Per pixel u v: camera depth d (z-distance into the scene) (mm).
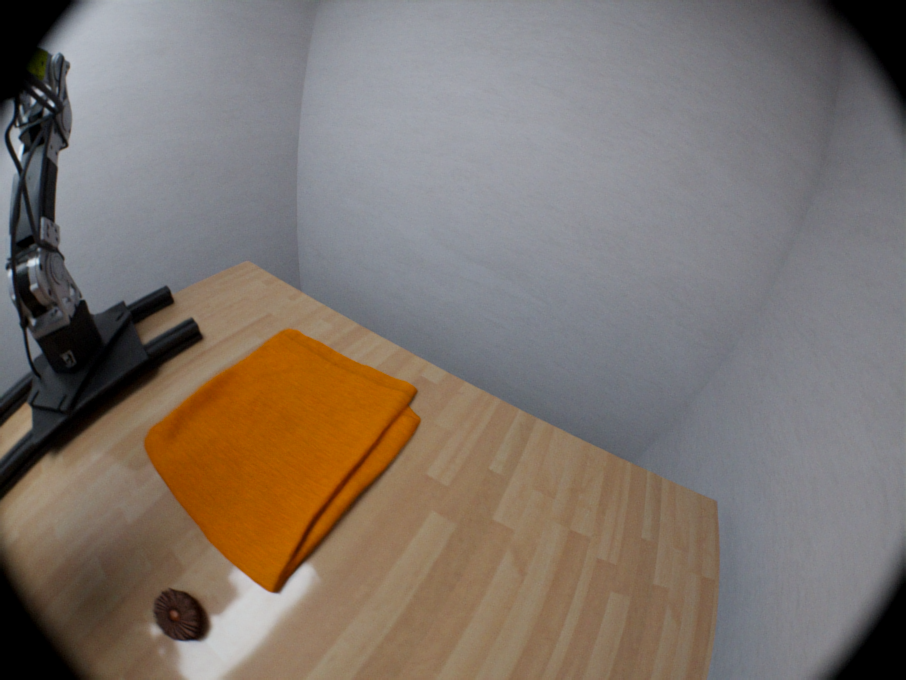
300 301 489
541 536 258
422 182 721
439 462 311
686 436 594
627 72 382
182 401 276
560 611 194
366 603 181
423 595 197
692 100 347
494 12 412
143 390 262
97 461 165
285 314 452
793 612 90
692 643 143
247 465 242
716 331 536
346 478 261
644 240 544
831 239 232
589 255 621
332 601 175
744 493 310
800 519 169
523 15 395
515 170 604
